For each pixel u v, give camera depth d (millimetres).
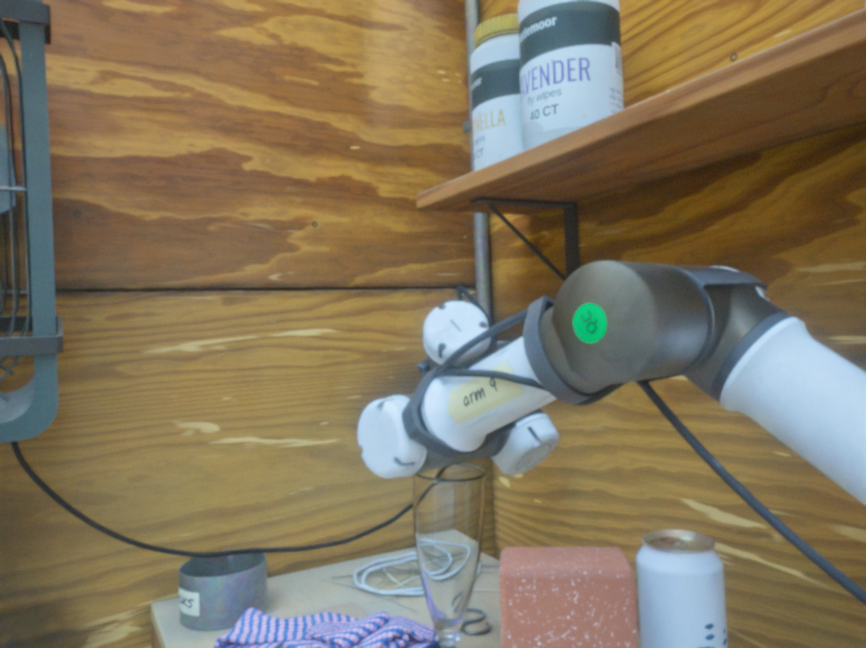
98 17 926
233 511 985
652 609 554
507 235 995
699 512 710
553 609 513
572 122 665
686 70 709
